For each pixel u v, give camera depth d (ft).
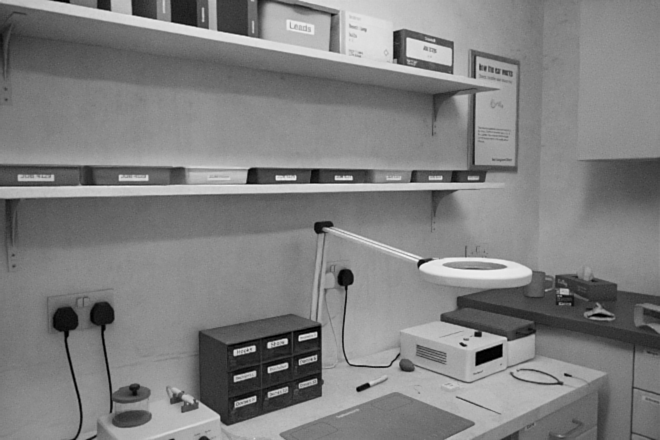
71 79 4.113
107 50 4.263
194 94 4.731
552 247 8.152
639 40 6.232
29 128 3.956
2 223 3.883
